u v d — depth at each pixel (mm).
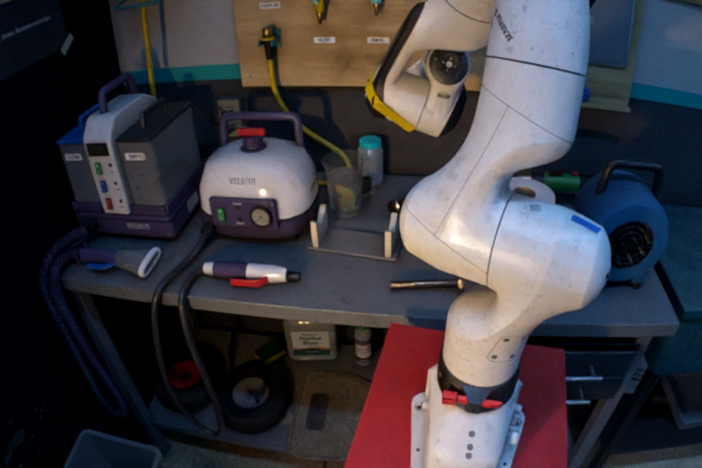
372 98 834
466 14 612
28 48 930
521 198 497
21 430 932
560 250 449
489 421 592
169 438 1634
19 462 906
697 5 1009
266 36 1187
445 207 498
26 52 926
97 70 1237
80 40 1134
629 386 1467
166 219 1114
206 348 1773
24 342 981
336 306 967
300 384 1636
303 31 1221
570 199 1296
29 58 941
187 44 1291
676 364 1031
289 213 1094
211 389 1070
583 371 1003
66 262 1054
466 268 507
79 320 1222
